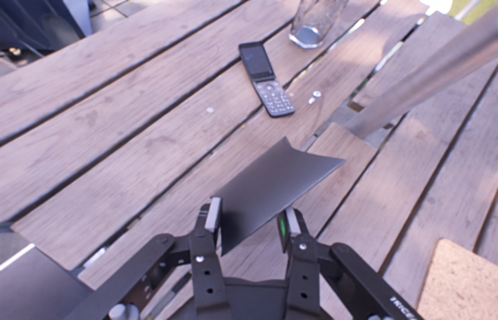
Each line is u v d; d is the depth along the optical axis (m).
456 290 0.289
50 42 1.011
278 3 0.441
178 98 0.334
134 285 0.092
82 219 0.258
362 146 0.350
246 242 0.275
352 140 0.351
